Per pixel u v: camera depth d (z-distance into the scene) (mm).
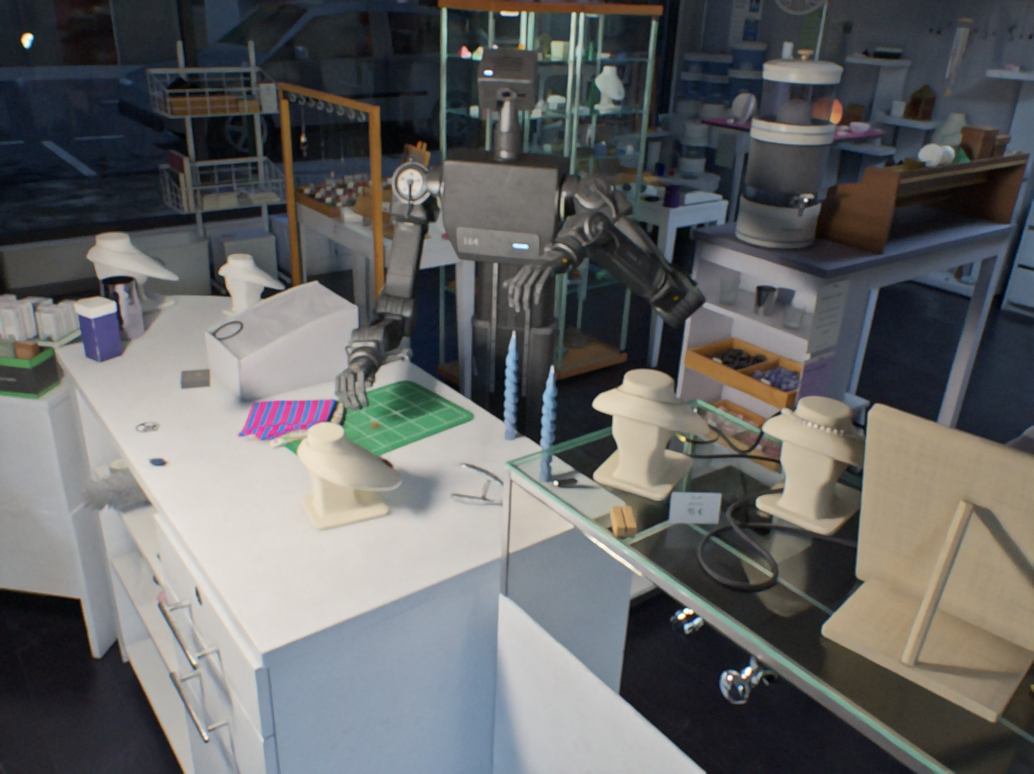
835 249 2606
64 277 4948
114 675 2303
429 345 4479
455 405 1788
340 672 1231
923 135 5753
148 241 4975
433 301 5099
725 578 958
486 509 1444
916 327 5015
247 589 1232
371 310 4361
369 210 3567
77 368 1888
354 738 1298
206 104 4617
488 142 3397
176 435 1633
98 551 2292
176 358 1957
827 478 1039
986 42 5353
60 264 4911
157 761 2058
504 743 1374
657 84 6764
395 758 1370
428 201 2038
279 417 1672
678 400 1098
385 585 1252
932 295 5576
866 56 5855
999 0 5242
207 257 4933
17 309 2104
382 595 1232
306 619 1180
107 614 2363
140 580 2080
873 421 822
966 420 3918
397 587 1249
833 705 817
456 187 1970
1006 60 5286
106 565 2191
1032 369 4501
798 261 2476
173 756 2073
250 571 1270
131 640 2266
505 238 1994
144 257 2168
